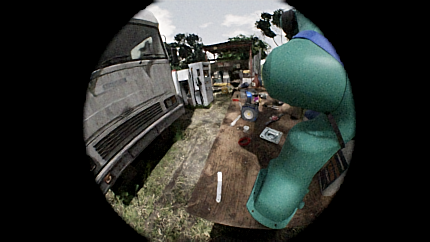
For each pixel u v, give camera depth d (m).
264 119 0.638
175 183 1.077
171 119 1.607
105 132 0.620
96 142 0.511
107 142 0.637
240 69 6.909
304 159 0.136
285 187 0.174
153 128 1.227
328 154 0.103
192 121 2.490
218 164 0.376
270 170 0.238
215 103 3.522
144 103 1.111
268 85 0.136
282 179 0.187
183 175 1.182
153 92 1.237
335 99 0.073
